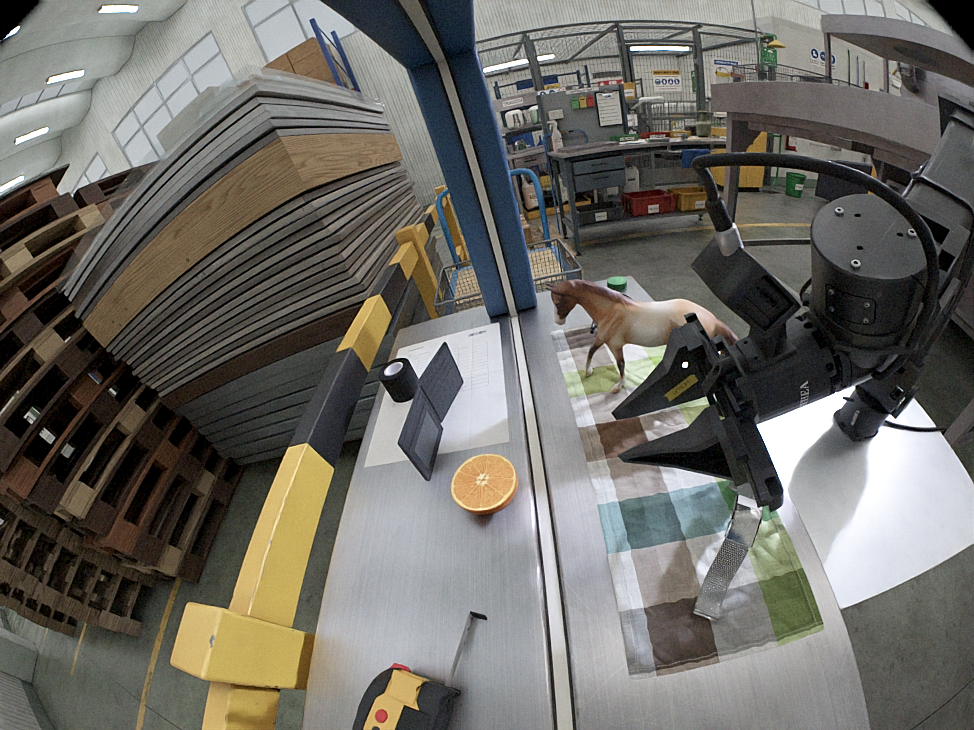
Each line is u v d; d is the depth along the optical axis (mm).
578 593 261
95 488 977
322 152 740
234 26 2418
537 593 271
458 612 279
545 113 2013
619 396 386
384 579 319
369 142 1092
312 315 1019
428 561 320
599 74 2545
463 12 148
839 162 1934
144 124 3362
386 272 835
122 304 822
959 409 707
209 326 1004
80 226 783
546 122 2075
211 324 999
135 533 1116
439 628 273
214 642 212
